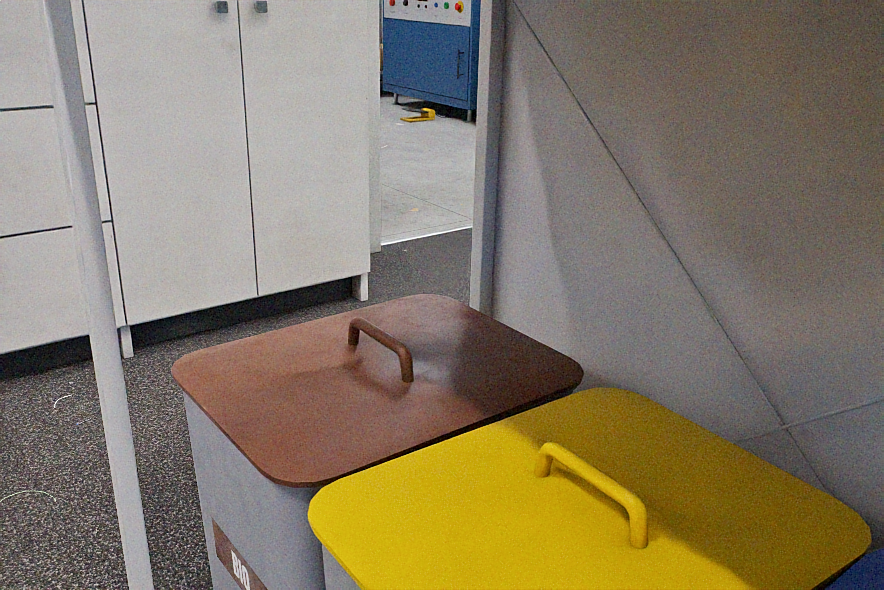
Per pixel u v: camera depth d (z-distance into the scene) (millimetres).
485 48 945
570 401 738
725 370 793
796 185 693
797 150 686
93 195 726
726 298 775
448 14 4885
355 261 2199
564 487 608
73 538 1314
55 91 684
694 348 818
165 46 1728
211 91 1818
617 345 905
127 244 1814
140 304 1876
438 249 2719
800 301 712
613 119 842
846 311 680
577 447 660
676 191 796
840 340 690
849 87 640
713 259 777
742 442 794
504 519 571
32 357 1835
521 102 951
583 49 856
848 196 658
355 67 2014
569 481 616
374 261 2594
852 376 687
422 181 3593
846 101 644
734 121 728
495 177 1006
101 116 1696
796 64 671
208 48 1784
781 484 618
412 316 903
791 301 719
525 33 921
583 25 849
